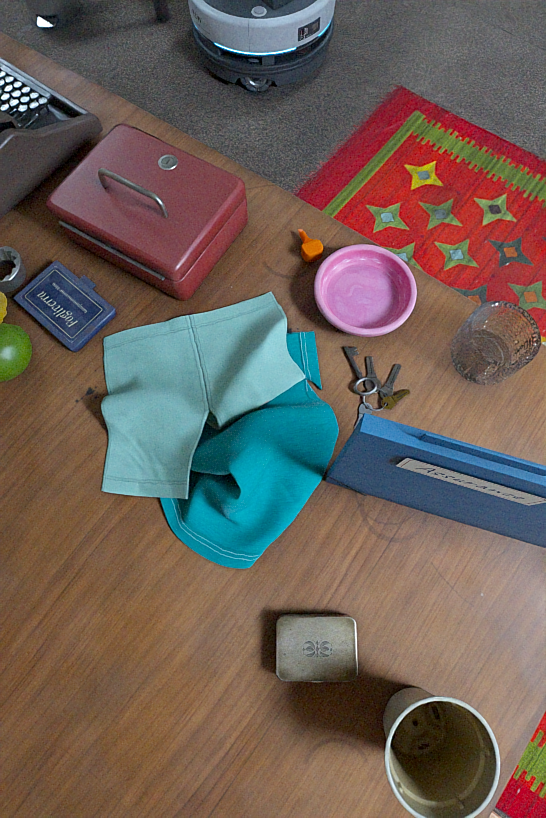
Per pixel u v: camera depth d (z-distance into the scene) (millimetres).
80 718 434
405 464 319
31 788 416
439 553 479
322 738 429
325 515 492
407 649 452
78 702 438
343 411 526
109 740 429
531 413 524
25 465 509
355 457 352
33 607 465
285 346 541
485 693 439
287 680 430
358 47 1743
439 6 1820
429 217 1492
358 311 555
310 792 415
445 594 467
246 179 627
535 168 1554
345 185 1533
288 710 436
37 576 474
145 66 1719
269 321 544
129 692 441
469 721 378
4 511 494
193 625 460
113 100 675
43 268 586
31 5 1719
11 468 508
